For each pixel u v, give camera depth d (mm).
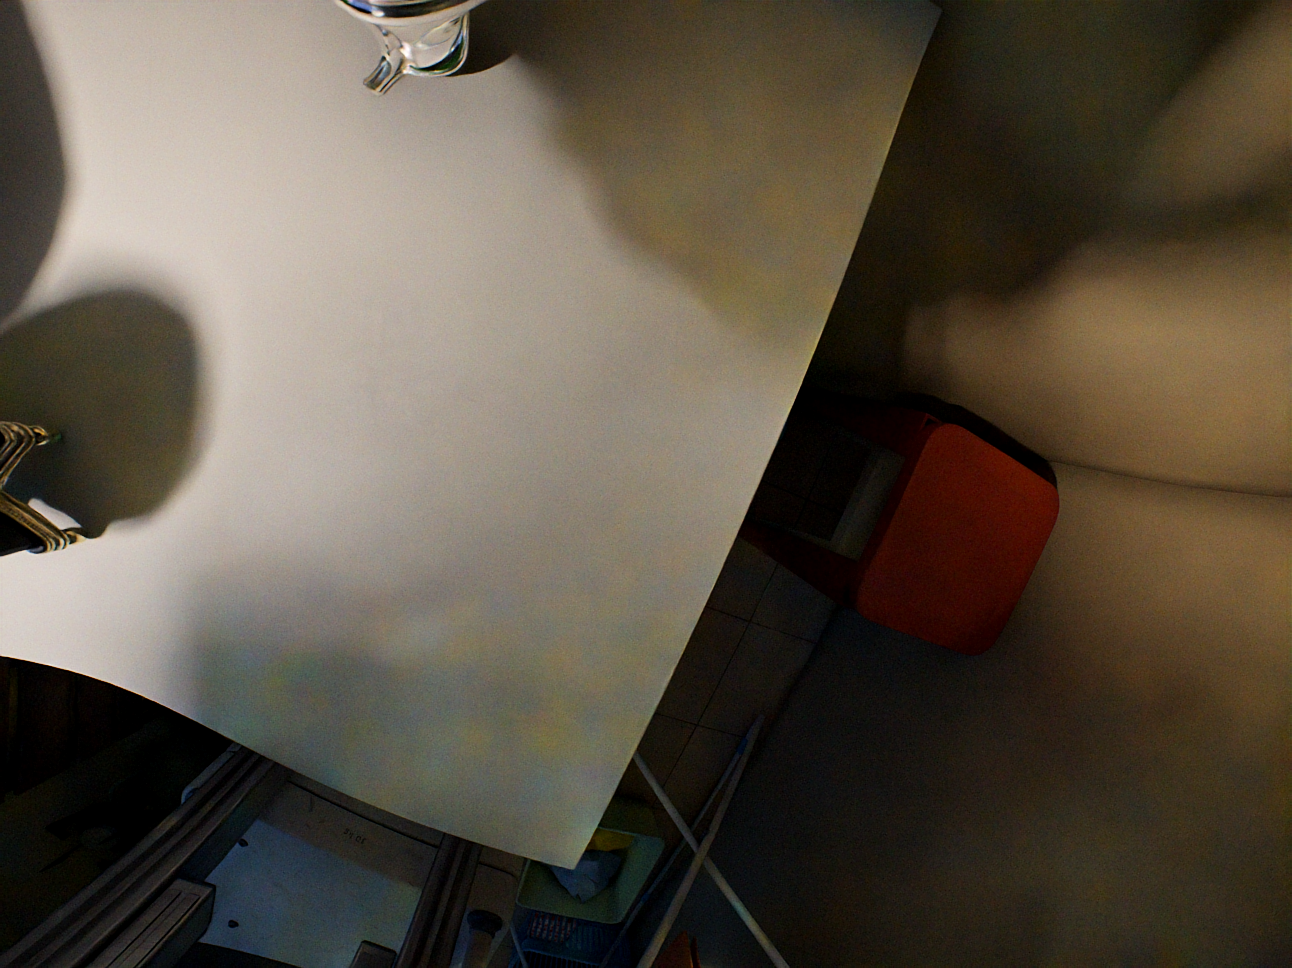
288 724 187
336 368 151
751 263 148
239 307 143
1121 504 480
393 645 178
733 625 1108
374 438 158
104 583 167
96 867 1016
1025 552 535
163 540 163
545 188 140
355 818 558
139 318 140
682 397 159
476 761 193
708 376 157
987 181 191
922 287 346
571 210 142
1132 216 165
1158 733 369
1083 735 436
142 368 145
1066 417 430
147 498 158
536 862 1287
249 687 181
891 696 808
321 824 521
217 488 159
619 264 147
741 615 1103
